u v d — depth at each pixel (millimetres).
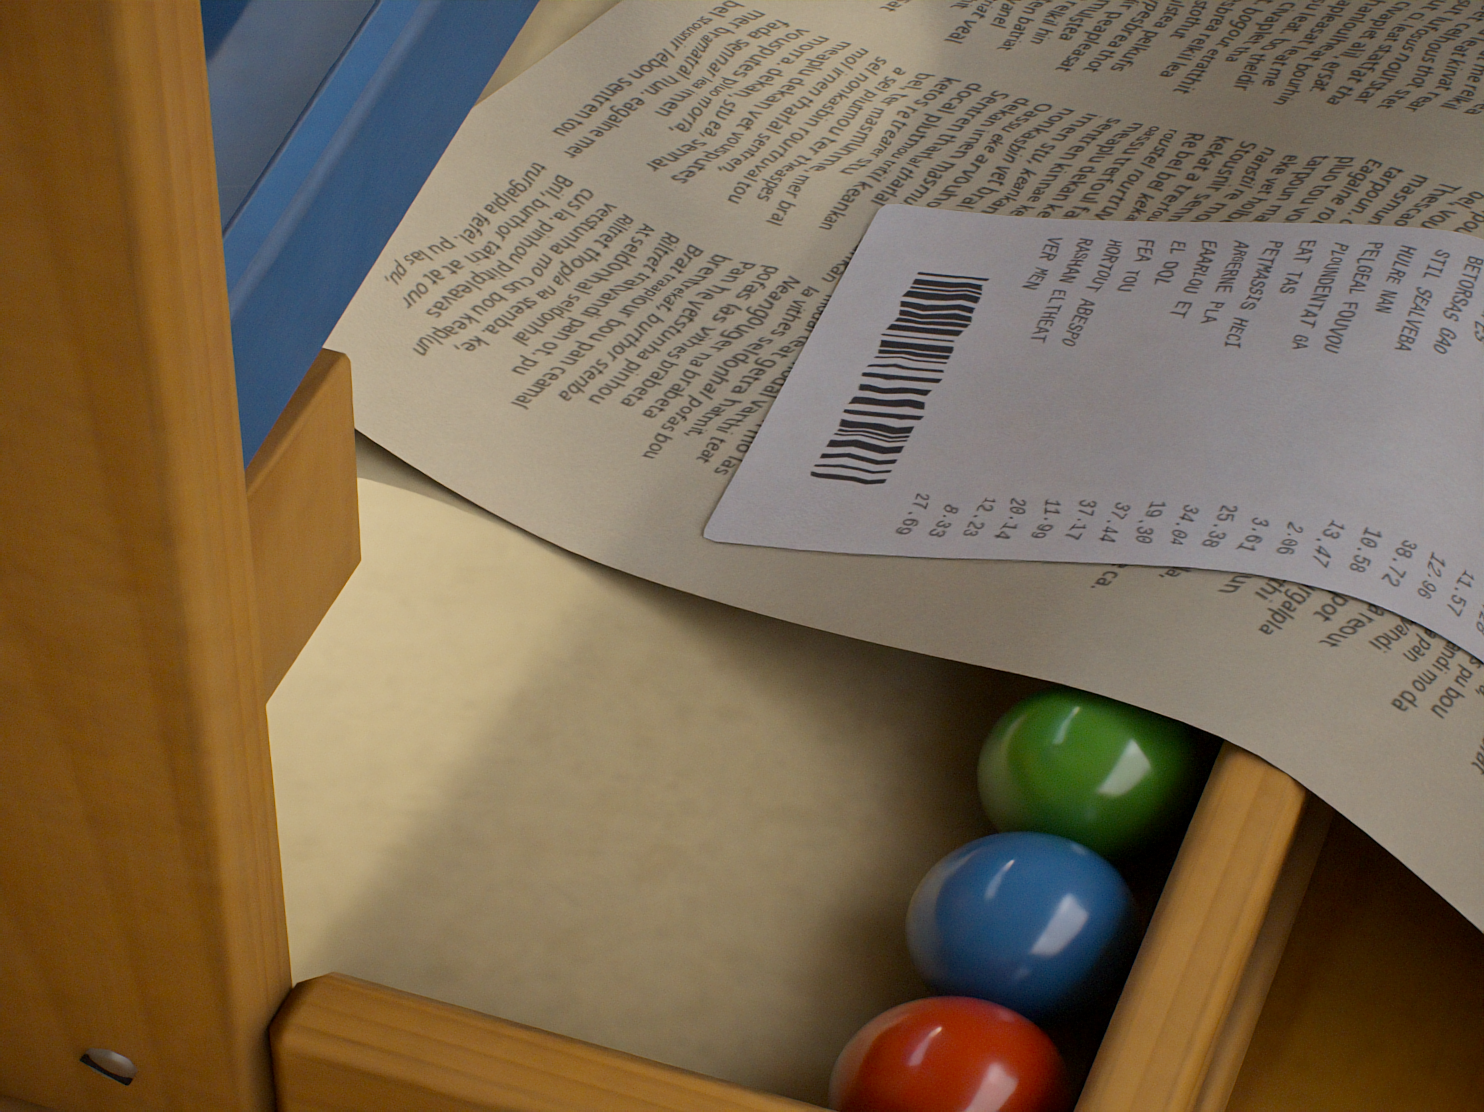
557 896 403
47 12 248
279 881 350
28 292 274
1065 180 475
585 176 479
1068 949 379
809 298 464
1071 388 442
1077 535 419
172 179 262
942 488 433
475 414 449
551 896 403
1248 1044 408
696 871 407
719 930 402
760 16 505
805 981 398
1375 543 411
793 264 469
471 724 418
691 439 448
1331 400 429
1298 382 432
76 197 263
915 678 429
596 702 422
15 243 269
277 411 351
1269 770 389
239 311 331
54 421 286
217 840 333
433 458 442
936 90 493
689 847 409
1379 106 472
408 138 360
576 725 419
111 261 268
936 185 478
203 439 287
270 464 357
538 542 437
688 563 432
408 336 453
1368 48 482
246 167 363
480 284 462
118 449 286
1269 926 415
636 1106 355
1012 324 454
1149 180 471
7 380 284
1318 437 424
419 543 435
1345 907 431
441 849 406
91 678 315
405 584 431
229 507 299
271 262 335
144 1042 368
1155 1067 361
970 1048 366
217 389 286
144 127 257
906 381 450
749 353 458
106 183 261
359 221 355
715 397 453
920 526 428
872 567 425
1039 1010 382
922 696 427
